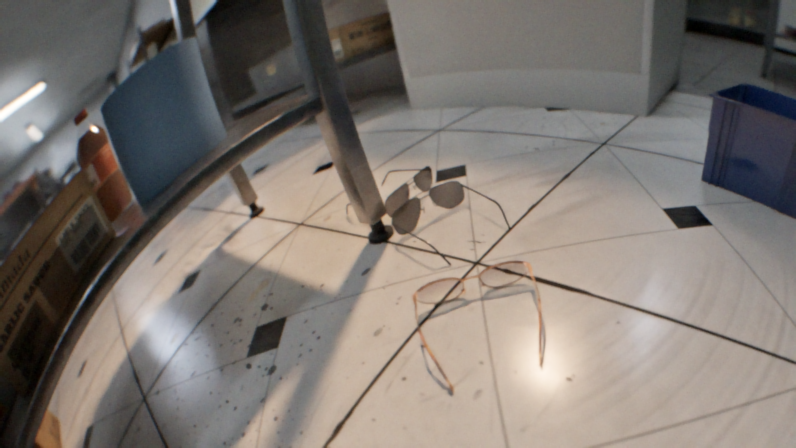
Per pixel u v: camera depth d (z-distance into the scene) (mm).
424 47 773
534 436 330
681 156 662
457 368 375
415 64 826
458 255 482
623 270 454
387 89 1294
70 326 115
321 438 329
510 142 717
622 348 384
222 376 377
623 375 365
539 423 338
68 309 130
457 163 666
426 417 342
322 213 596
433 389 360
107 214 246
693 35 2568
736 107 458
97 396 358
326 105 321
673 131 751
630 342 389
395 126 879
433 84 878
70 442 282
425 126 842
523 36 705
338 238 535
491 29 701
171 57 129
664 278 445
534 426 336
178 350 411
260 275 498
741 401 345
